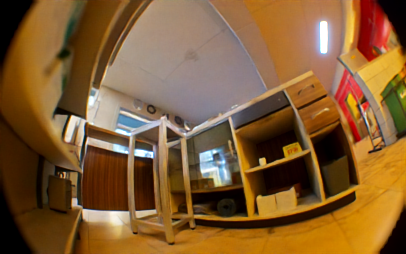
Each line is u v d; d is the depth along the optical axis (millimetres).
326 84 3864
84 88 393
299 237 315
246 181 788
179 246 510
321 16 1264
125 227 722
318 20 1424
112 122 2801
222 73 3398
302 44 2309
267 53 2337
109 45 486
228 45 2560
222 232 692
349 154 371
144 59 2549
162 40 2212
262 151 1288
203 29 2129
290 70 3313
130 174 838
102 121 2561
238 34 1926
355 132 2767
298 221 473
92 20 168
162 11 1591
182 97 4141
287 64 3085
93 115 2370
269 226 581
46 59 78
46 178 295
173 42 2320
